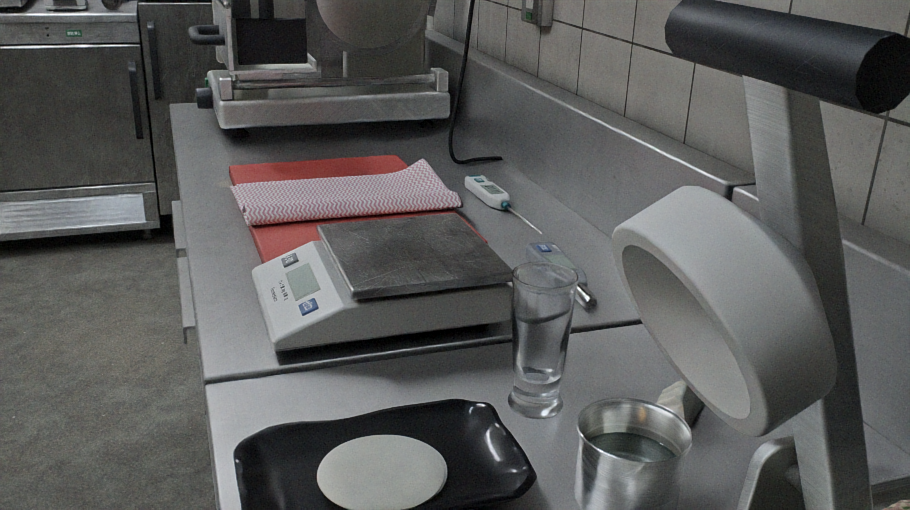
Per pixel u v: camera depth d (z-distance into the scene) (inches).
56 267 116.15
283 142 61.37
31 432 80.33
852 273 29.15
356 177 50.20
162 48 114.39
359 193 47.85
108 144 117.00
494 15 63.11
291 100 61.78
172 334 99.33
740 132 37.30
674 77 41.70
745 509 19.56
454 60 66.47
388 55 68.42
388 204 45.12
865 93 11.31
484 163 57.98
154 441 79.63
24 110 111.97
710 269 13.05
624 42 45.87
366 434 26.76
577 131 47.68
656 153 40.16
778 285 12.88
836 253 14.72
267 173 51.57
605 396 30.44
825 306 15.12
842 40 11.53
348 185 48.95
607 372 32.04
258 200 45.80
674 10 15.09
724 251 13.14
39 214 117.85
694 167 37.45
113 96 114.94
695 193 14.26
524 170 55.36
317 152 59.19
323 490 23.97
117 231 129.41
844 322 15.43
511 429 28.31
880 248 28.74
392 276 33.15
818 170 13.90
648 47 43.66
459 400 28.19
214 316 35.30
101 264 117.59
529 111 53.71
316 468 25.25
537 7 53.39
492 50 64.15
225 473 25.64
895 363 27.75
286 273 36.19
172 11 113.10
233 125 61.00
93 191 118.72
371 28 65.79
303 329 31.95
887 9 29.20
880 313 28.15
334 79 63.09
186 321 39.71
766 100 13.58
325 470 24.80
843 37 11.56
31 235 118.15
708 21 14.13
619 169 43.62
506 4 60.76
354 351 32.92
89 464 76.09
